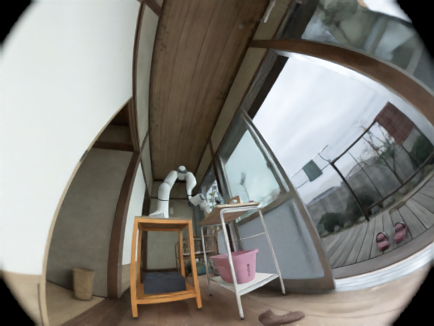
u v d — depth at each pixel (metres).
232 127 1.564
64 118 0.274
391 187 1.386
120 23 0.362
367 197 1.759
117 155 1.412
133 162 1.434
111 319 0.223
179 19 0.894
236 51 1.301
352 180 2.612
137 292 0.469
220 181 1.730
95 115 0.488
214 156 2.042
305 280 0.427
